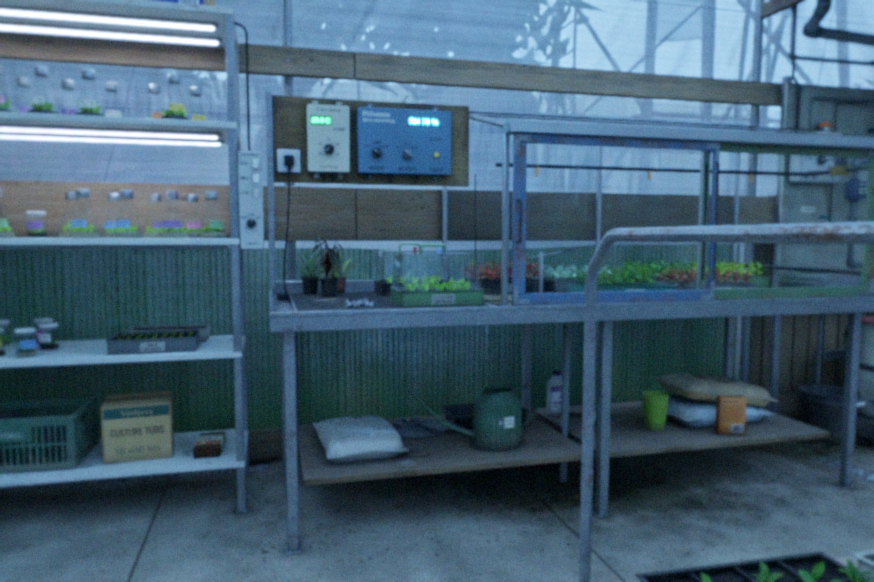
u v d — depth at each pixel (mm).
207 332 2732
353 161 2526
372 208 2999
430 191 3061
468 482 2816
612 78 3246
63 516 2467
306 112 2466
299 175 2479
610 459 3111
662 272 2865
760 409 2955
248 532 2336
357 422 2609
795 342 3784
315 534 2321
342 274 2895
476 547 2226
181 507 2551
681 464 3045
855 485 2788
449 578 2024
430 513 2499
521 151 2228
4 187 2618
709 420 2866
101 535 2311
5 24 2429
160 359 2381
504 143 2252
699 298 2456
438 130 2548
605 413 2438
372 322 2132
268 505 2571
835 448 3280
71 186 2679
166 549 2208
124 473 2383
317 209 2937
